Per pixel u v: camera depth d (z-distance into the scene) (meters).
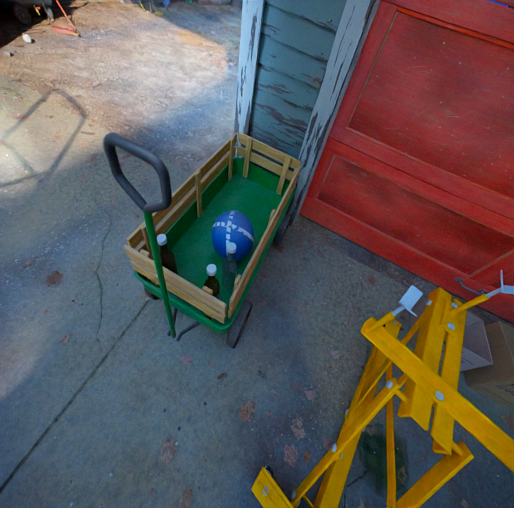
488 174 1.048
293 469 0.852
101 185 1.418
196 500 0.759
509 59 0.827
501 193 1.074
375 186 1.291
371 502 0.851
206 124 2.083
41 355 0.889
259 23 0.923
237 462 0.830
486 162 1.024
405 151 1.119
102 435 0.798
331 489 0.777
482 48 0.834
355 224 1.494
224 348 1.041
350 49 0.856
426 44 0.876
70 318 0.977
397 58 0.928
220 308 0.669
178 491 0.761
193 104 2.239
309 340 1.145
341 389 1.046
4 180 1.297
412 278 1.533
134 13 3.322
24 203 1.241
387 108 1.042
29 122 1.600
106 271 1.124
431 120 1.006
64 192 1.335
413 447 0.978
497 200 1.087
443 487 0.927
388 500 0.682
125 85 2.163
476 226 1.205
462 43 0.843
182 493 0.758
